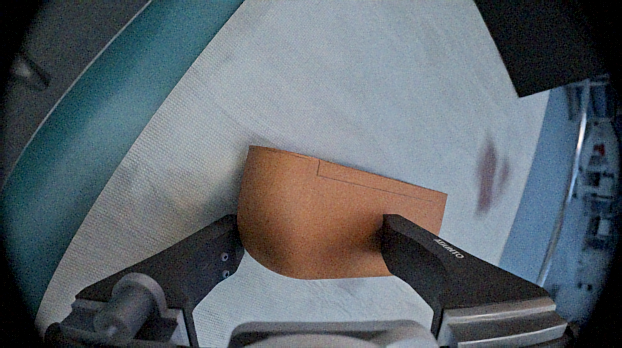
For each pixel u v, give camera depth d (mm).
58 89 483
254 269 177
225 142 159
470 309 82
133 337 73
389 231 145
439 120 273
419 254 124
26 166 113
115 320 66
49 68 384
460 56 286
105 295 86
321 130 195
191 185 151
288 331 62
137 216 137
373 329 61
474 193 329
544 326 73
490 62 327
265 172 130
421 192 179
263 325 63
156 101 140
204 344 162
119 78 130
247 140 166
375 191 156
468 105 303
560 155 3296
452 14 273
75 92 124
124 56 132
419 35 245
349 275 158
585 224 5359
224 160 160
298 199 129
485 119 329
